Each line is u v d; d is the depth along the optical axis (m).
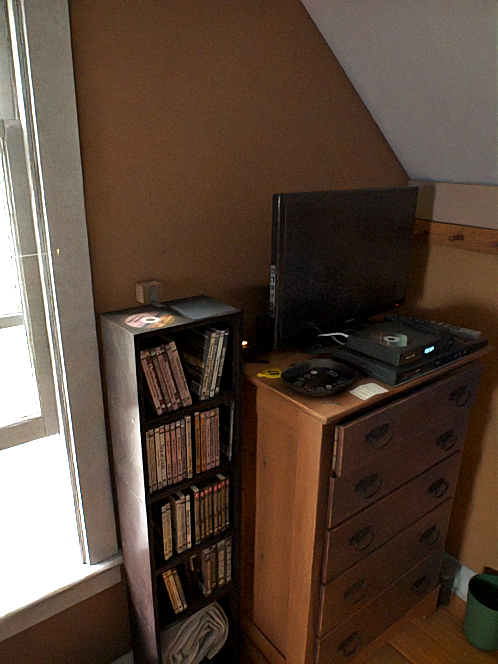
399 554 1.681
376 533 1.537
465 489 2.055
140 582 1.446
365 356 1.442
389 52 1.446
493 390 1.874
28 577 1.480
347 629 1.601
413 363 1.398
